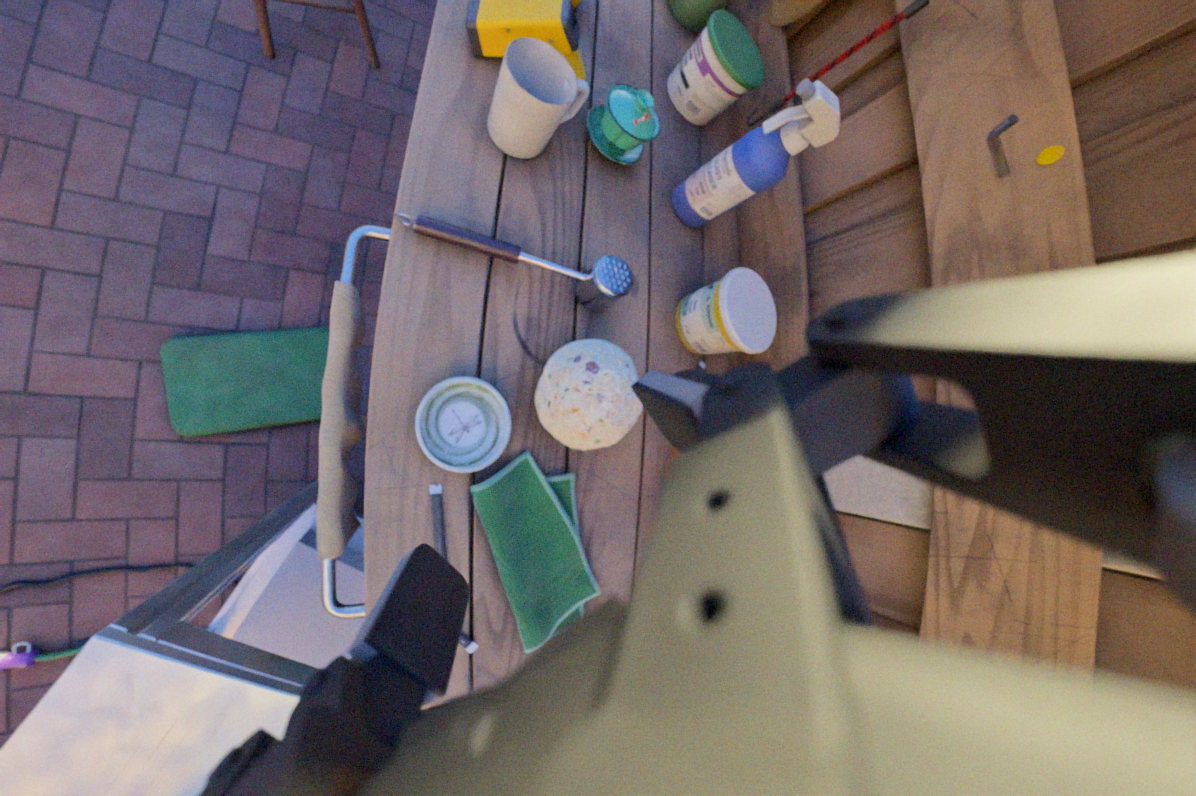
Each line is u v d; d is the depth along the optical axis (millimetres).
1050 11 235
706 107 497
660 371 482
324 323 907
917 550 353
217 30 748
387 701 53
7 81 565
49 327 611
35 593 587
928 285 360
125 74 662
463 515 352
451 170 346
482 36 330
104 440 658
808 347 470
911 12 307
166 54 698
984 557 271
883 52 397
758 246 540
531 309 393
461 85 349
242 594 686
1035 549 241
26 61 579
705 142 551
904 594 358
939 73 310
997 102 270
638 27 484
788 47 546
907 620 351
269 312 836
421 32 1017
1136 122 219
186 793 237
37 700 577
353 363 389
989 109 276
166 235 716
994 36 269
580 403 307
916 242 371
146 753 227
